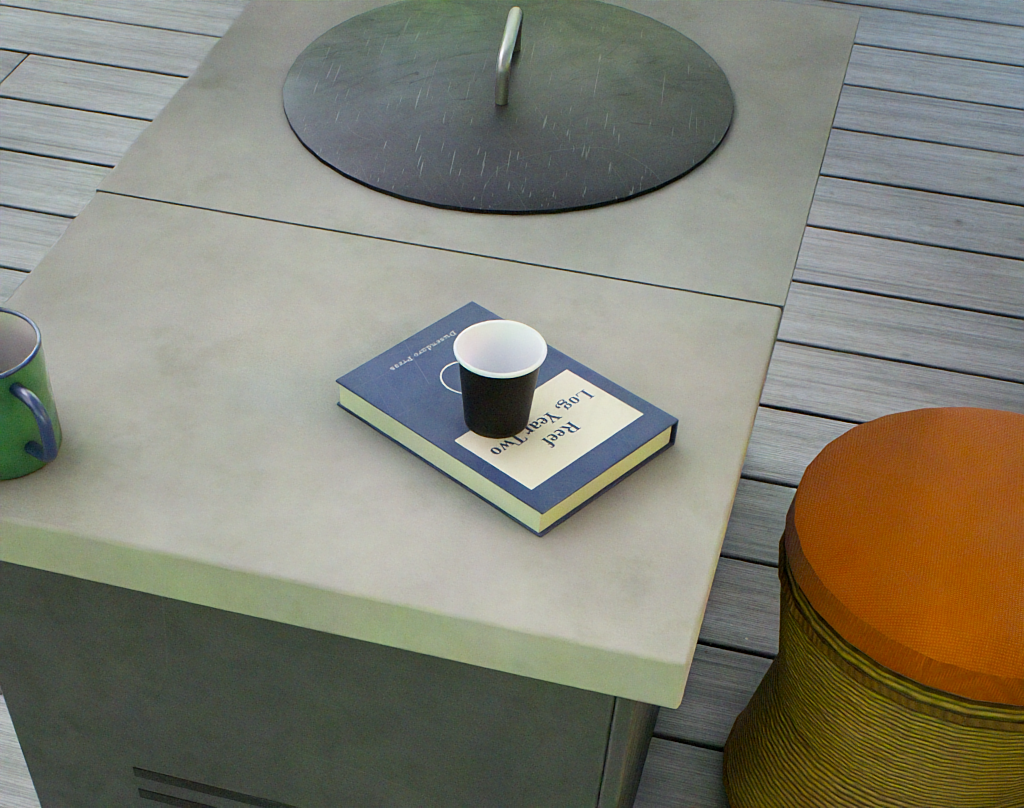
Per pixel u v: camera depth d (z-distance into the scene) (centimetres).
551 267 116.4
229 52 138.0
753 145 127.7
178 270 115.9
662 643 91.1
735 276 115.5
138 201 122.1
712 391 106.5
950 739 116.1
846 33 140.5
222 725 116.0
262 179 124.2
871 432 124.6
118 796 128.9
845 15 142.8
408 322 111.7
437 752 110.6
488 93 129.6
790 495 174.8
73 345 109.8
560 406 101.9
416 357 105.3
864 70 238.8
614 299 113.6
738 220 120.4
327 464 101.5
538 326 111.4
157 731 119.3
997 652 109.3
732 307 112.9
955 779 121.2
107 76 237.1
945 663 109.9
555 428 100.4
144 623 108.9
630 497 99.4
